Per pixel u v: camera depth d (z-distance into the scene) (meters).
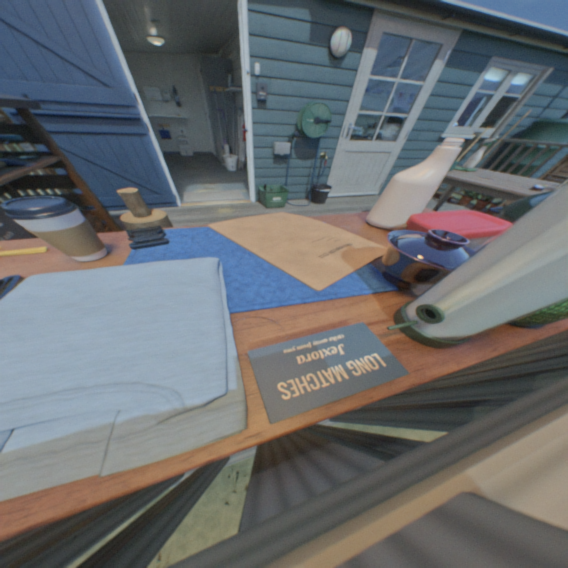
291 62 1.733
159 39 3.134
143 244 0.330
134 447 0.135
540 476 0.063
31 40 1.282
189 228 0.398
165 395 0.156
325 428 0.384
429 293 0.198
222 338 0.195
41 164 1.005
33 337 0.184
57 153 1.168
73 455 0.133
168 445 0.137
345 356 0.172
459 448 0.077
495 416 0.097
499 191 1.378
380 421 0.383
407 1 1.527
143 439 0.138
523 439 0.072
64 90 1.472
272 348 0.175
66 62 1.388
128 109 1.661
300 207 2.652
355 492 0.071
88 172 1.919
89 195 1.389
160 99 4.425
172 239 0.361
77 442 0.138
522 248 0.124
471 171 1.759
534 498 0.060
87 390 0.160
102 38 1.354
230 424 0.144
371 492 0.068
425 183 0.349
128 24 2.674
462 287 0.161
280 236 0.380
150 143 1.885
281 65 1.730
